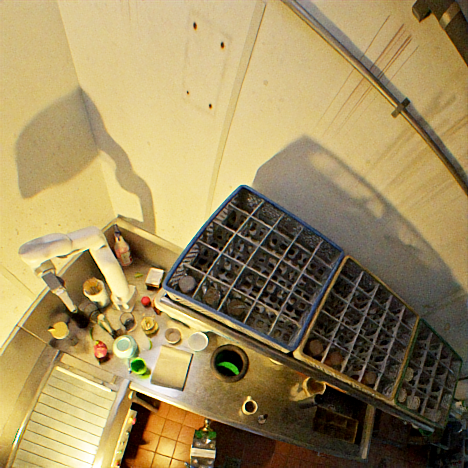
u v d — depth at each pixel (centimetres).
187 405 97.6
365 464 289.3
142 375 85.1
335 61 20.9
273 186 56.7
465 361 147.0
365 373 107.1
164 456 143.2
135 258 80.6
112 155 31.1
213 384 112.2
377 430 190.8
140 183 44.8
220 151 41.4
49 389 49.0
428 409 131.4
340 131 38.6
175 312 55.7
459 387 186.5
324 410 173.7
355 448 174.2
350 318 95.3
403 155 43.7
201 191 54.9
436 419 128.2
